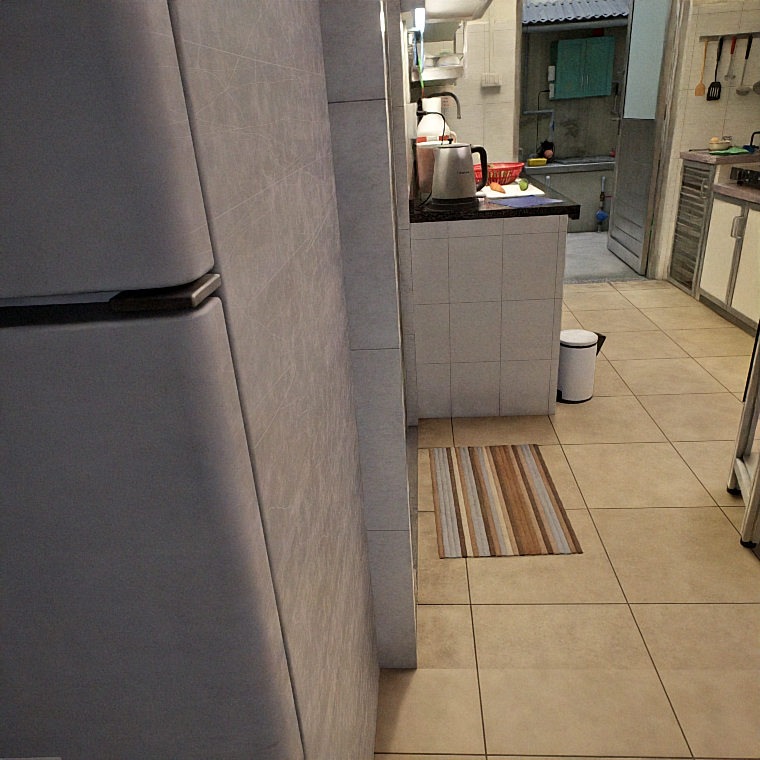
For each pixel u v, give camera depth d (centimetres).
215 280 37.3
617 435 227.9
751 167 324.1
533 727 123.3
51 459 37.9
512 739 121.2
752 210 302.5
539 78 586.4
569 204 213.8
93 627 43.9
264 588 45.7
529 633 145.3
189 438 37.5
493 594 157.6
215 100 38.5
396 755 119.7
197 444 37.7
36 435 37.2
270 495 48.3
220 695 47.1
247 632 44.7
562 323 347.4
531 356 236.3
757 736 118.6
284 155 57.4
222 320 38.4
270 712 48.7
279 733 50.2
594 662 136.6
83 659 45.2
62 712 47.9
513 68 367.4
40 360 35.1
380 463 115.4
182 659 45.4
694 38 355.3
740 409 240.3
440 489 201.9
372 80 87.8
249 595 43.7
